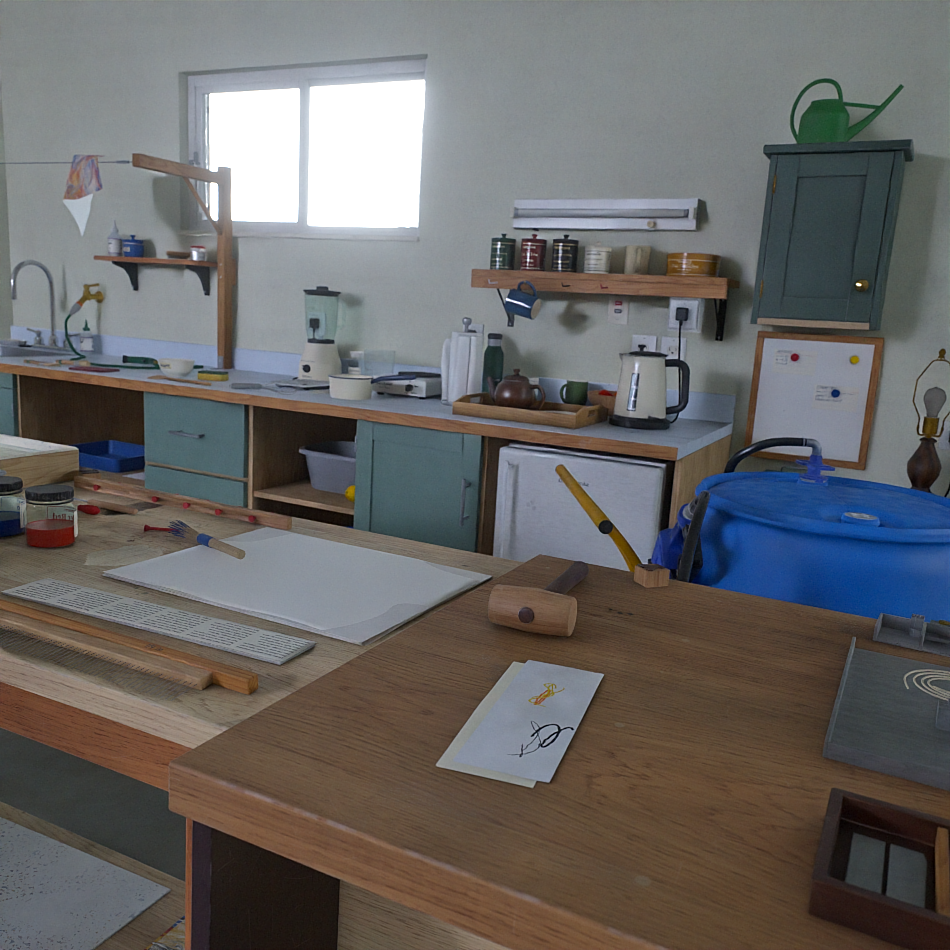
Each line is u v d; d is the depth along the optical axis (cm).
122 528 134.9
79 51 395.5
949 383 259.6
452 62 316.0
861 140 261.2
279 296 365.1
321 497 299.0
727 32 273.7
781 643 97.3
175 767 65.3
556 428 249.4
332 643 94.8
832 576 146.8
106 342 411.4
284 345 367.5
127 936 143.5
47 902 149.6
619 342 302.3
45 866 158.6
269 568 117.7
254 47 353.3
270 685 83.8
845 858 57.9
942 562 147.3
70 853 162.4
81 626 91.3
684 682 85.2
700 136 281.3
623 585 114.5
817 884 52.5
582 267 304.6
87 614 98.9
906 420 265.9
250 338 375.1
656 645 94.3
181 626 96.2
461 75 315.1
